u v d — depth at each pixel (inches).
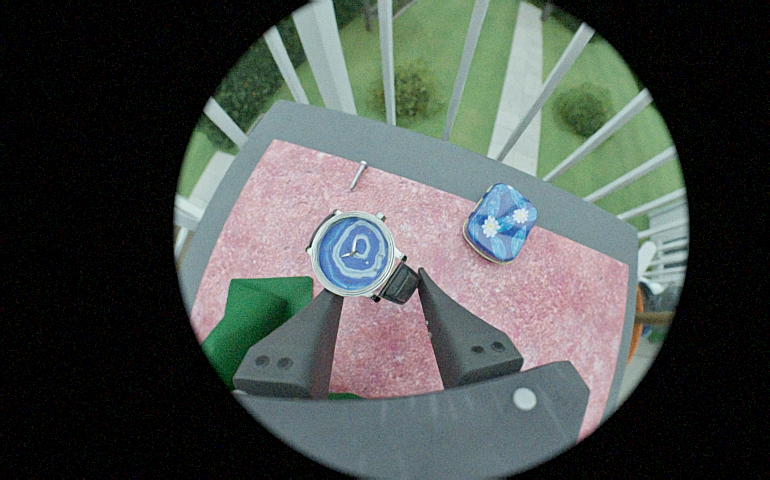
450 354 2.57
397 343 5.36
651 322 10.97
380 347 5.28
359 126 7.09
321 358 2.39
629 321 6.30
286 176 6.25
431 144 7.20
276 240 5.67
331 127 6.96
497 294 6.04
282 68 7.82
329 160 6.57
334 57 10.10
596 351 5.85
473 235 5.73
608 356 5.83
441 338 2.97
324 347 2.59
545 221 6.93
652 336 26.06
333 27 8.64
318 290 5.48
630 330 6.21
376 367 5.11
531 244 6.60
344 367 5.00
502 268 6.27
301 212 6.00
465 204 6.69
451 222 6.47
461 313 3.21
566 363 2.08
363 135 7.00
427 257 6.10
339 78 11.58
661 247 16.34
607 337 6.02
